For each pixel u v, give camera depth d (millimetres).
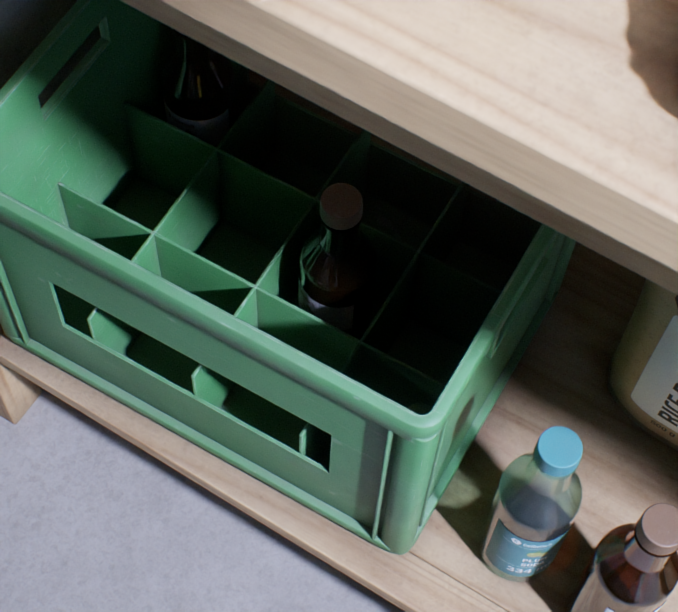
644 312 1097
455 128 514
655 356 1104
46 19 1240
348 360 1082
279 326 1144
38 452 1343
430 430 906
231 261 1251
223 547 1304
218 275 1127
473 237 1253
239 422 1091
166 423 1163
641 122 503
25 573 1287
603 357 1230
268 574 1293
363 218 1276
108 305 1035
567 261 1188
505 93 507
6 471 1333
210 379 1115
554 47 518
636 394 1157
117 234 1168
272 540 1309
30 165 1093
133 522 1313
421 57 514
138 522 1313
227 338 946
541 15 525
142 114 1188
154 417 1166
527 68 513
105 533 1307
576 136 499
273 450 1098
